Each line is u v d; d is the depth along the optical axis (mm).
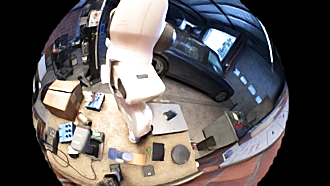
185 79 2370
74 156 202
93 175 211
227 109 3057
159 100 646
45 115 500
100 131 374
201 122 1936
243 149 391
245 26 1634
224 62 4578
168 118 521
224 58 4396
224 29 3670
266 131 277
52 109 202
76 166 187
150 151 399
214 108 2605
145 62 127
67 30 1097
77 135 183
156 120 504
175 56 1870
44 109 517
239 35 2726
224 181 171
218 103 2987
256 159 136
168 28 160
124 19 67
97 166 254
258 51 1782
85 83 1410
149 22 78
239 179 112
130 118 169
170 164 396
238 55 3453
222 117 1325
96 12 481
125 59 106
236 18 1665
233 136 1031
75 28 1644
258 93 2353
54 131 182
